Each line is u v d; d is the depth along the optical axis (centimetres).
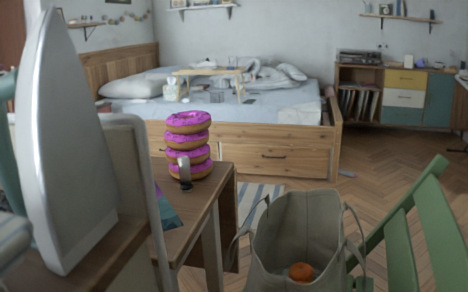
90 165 29.9
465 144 282.7
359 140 303.6
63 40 24.6
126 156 34.8
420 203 60.9
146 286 39.9
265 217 68.6
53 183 24.8
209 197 64.0
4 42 183.6
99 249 31.8
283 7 320.4
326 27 317.5
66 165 26.4
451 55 287.9
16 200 32.0
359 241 158.9
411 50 302.4
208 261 85.9
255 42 341.9
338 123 204.7
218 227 84.2
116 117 33.5
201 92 272.5
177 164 69.3
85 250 30.8
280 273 78.6
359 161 256.3
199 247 95.3
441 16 279.3
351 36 314.3
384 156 263.8
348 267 80.0
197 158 68.9
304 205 73.5
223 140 230.7
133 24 320.4
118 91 256.0
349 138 310.0
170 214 58.0
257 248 64.3
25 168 24.8
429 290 118.8
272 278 48.4
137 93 248.8
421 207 59.5
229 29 343.1
